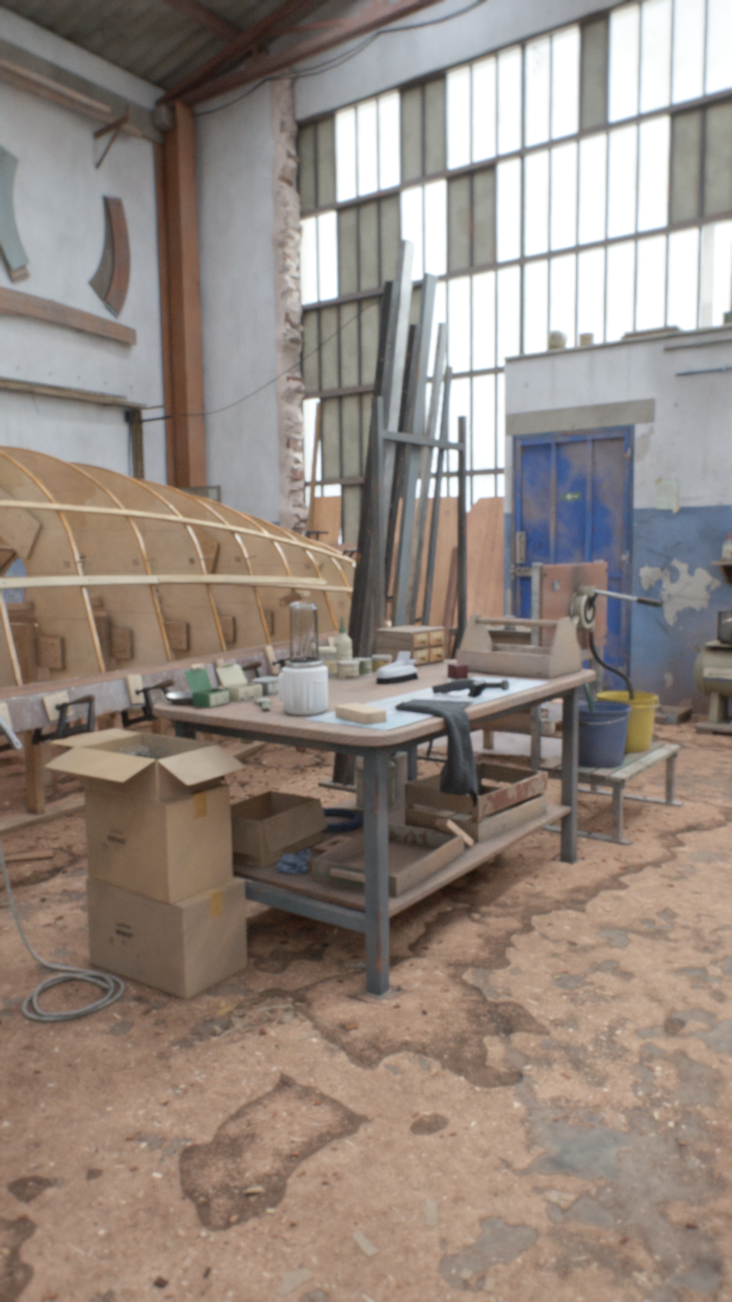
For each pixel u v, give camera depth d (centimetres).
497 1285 155.2
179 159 870.1
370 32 793.3
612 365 677.8
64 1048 231.3
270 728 256.8
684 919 305.7
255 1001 254.1
